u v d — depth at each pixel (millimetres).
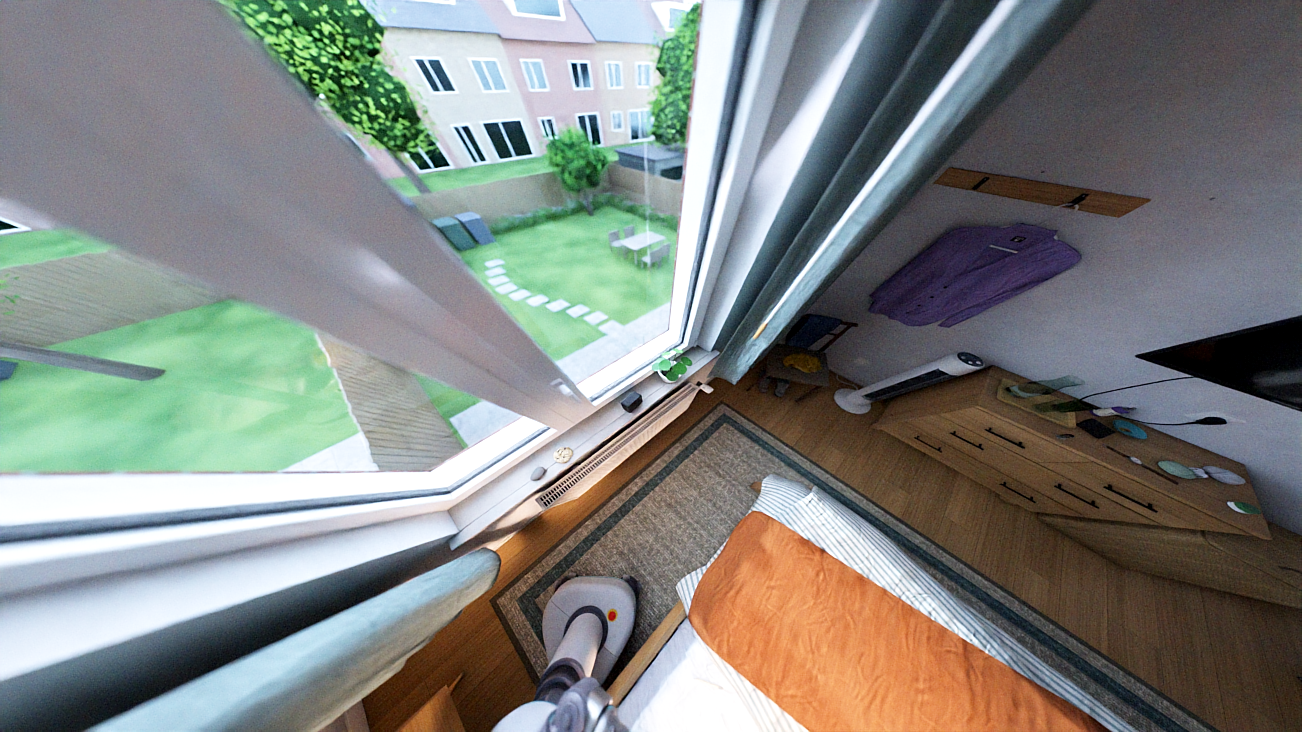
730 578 936
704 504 1572
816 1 357
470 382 476
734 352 1087
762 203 602
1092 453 1110
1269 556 1027
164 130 154
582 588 1144
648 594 1302
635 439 1266
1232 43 628
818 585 918
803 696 755
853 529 1028
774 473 1700
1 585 257
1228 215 770
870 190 459
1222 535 1070
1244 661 1197
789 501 1139
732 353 1094
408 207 236
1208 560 1111
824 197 465
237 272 210
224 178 177
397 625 486
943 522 1539
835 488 1647
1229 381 896
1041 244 1003
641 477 1666
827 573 940
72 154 143
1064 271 1046
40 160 139
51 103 132
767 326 863
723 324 1057
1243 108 666
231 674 326
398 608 506
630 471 1693
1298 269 760
